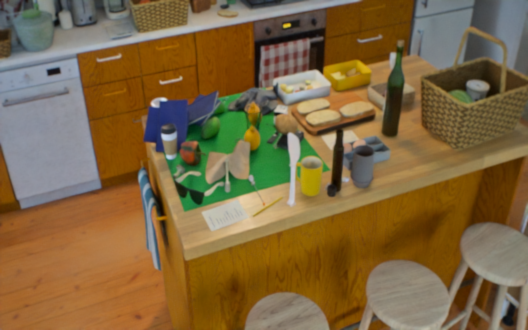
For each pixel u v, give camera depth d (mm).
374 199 1807
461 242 1994
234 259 2022
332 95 2364
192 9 3444
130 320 2709
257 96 2273
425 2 3794
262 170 1912
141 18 3150
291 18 3497
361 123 2155
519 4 4012
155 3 3126
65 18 3286
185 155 1924
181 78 3365
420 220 2328
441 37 4060
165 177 1905
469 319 2619
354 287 2372
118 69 3221
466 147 1975
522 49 4103
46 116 3197
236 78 3550
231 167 1872
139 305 2787
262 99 2288
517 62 4148
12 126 3148
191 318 1825
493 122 1964
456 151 1962
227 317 2155
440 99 1952
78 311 2772
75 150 3367
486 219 2372
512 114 1990
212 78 3484
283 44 3500
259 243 2033
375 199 1809
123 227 3303
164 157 2012
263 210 1728
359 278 2356
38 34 3071
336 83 2373
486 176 2324
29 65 3027
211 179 1856
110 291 2876
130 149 3499
